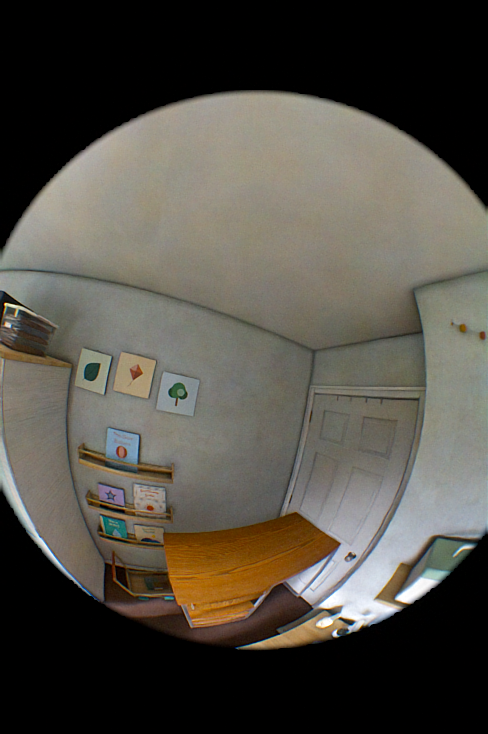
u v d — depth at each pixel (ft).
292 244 1.351
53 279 1.301
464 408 0.647
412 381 2.083
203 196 0.850
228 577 1.118
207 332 3.165
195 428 2.946
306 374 4.398
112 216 0.799
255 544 2.054
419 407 1.845
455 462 0.564
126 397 2.354
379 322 2.281
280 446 3.879
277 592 1.690
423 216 0.430
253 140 0.319
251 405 3.554
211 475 3.001
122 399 2.312
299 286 2.031
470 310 0.603
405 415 2.067
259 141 0.327
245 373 3.525
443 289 0.889
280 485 3.838
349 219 0.864
